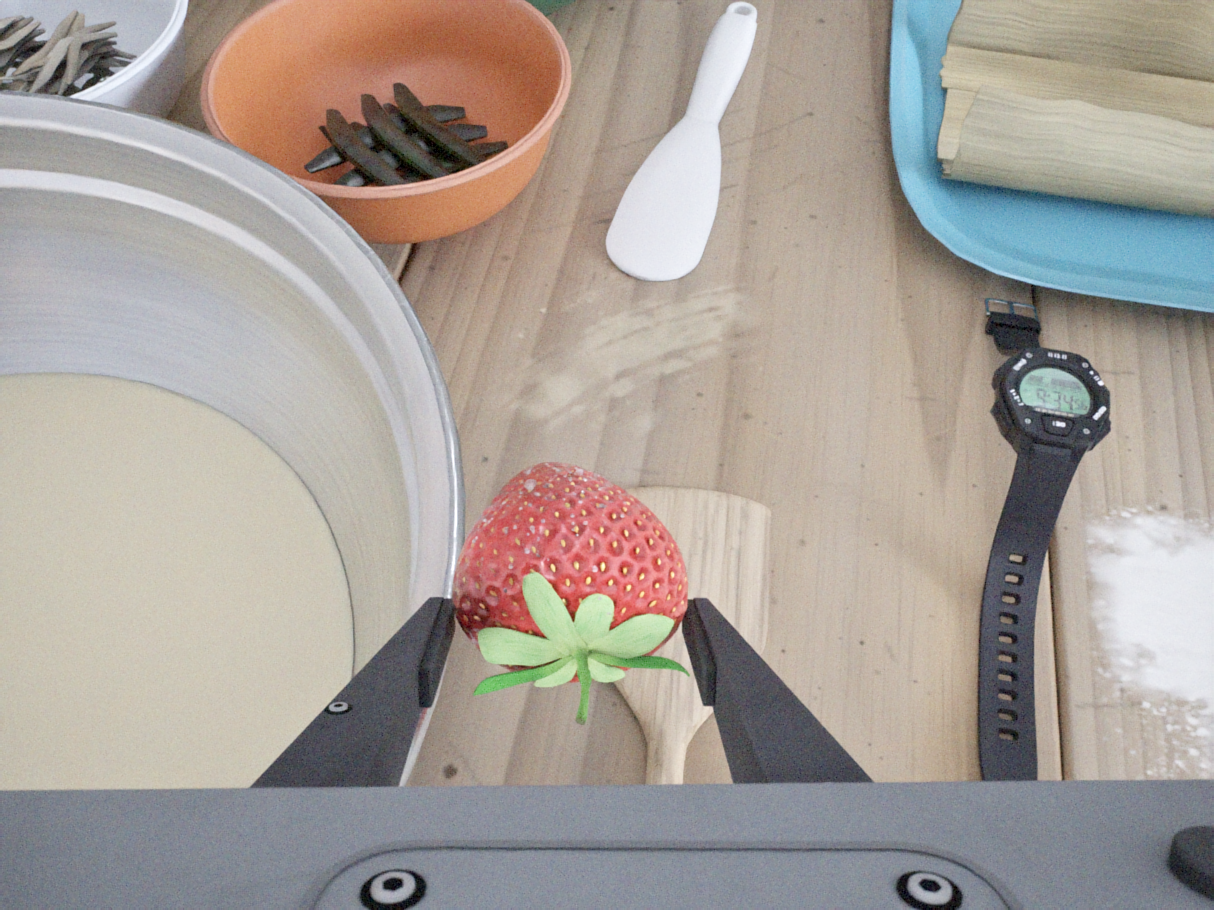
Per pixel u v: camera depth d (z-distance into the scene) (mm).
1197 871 57
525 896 56
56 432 332
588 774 304
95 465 326
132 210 307
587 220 436
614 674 173
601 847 60
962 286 419
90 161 301
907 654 328
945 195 443
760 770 119
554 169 453
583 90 485
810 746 124
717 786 68
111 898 55
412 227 378
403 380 244
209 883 56
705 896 56
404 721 140
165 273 320
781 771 118
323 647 293
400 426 259
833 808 65
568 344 397
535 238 429
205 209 298
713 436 374
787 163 459
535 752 307
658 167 446
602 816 64
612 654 166
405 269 423
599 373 389
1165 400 388
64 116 293
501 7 423
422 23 440
